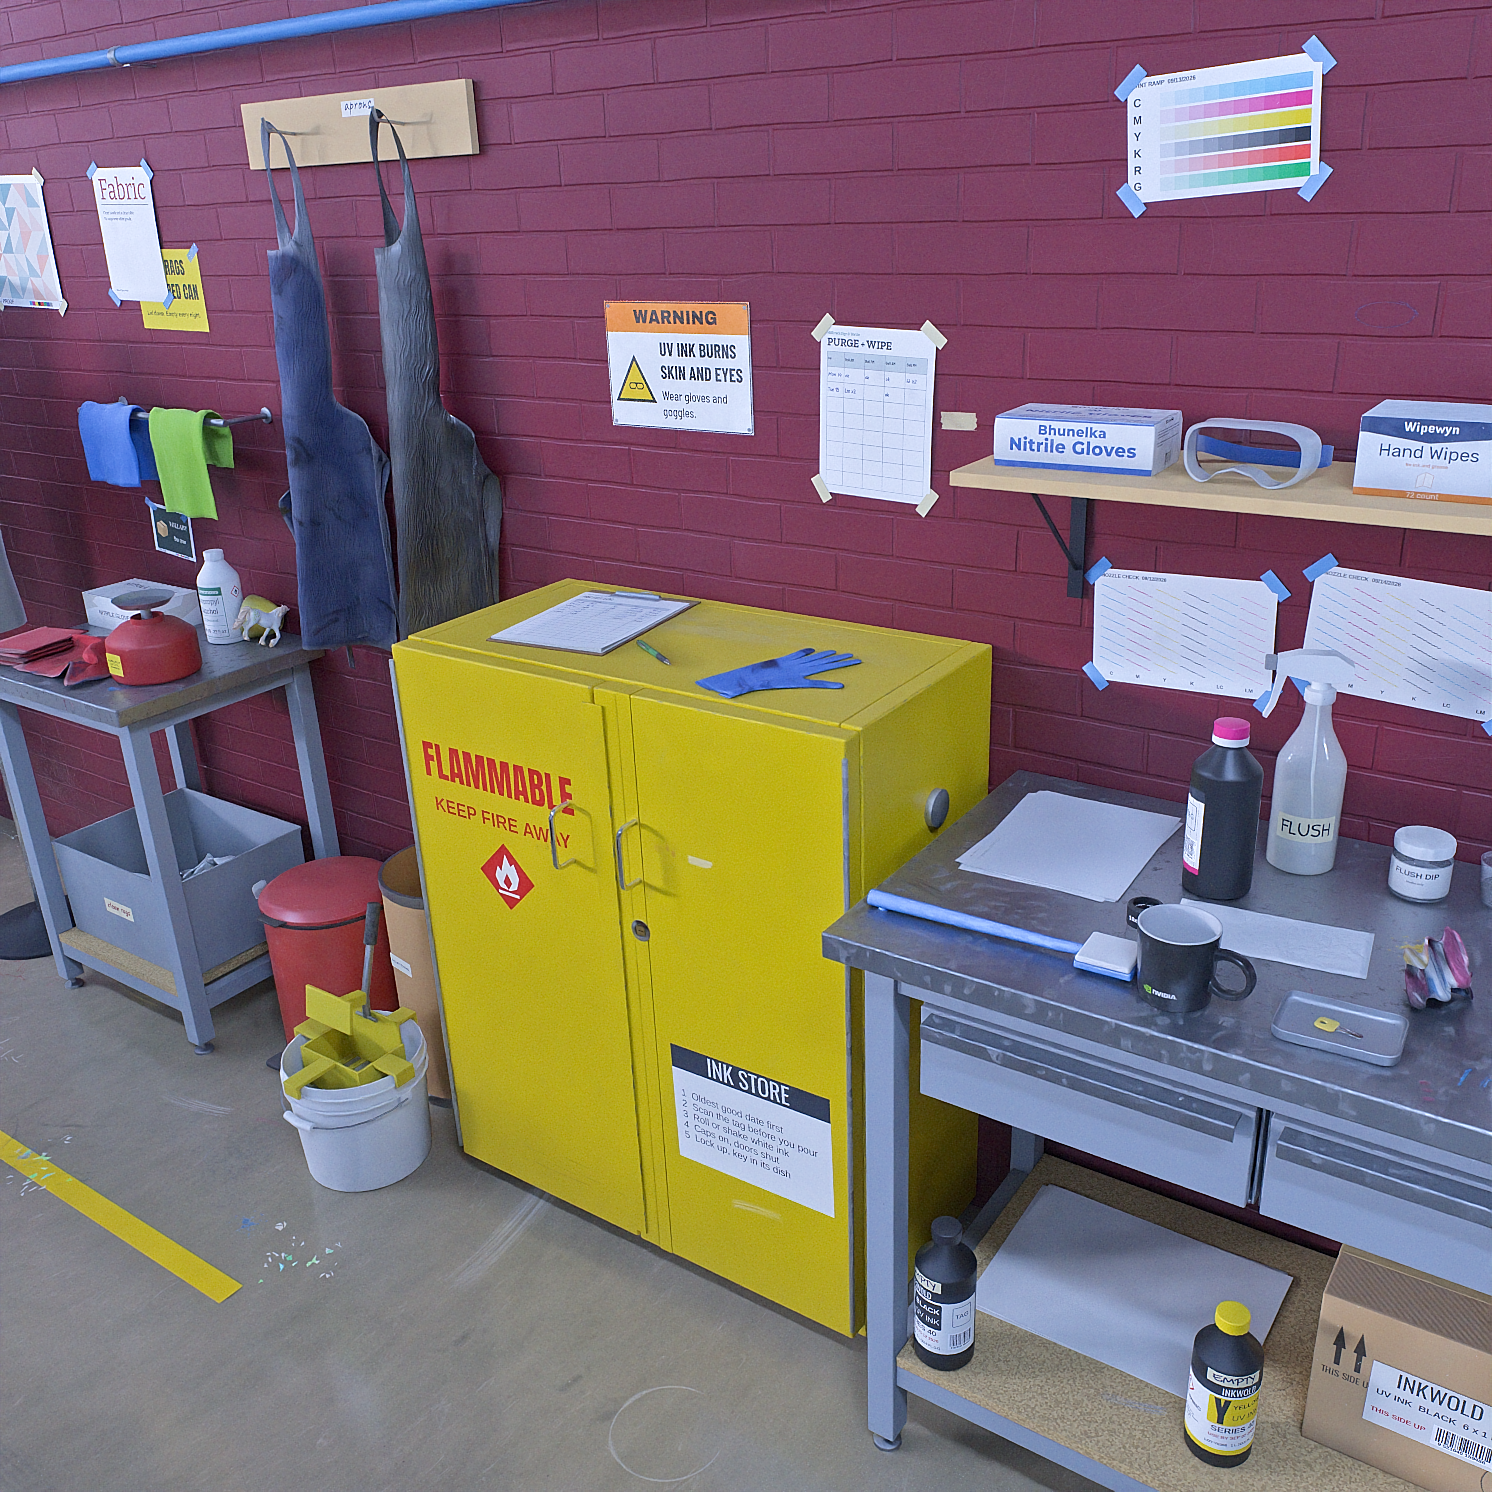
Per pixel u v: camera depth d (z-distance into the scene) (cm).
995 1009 161.7
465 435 259.6
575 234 234.0
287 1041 306.7
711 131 212.7
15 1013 330.3
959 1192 246.2
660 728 198.8
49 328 333.6
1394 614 178.9
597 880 217.0
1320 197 167.8
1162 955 151.1
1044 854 190.1
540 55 226.0
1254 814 172.9
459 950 244.9
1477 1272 142.2
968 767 214.8
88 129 299.8
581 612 236.5
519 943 234.4
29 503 366.2
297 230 262.3
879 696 194.2
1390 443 154.4
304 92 259.1
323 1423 215.2
